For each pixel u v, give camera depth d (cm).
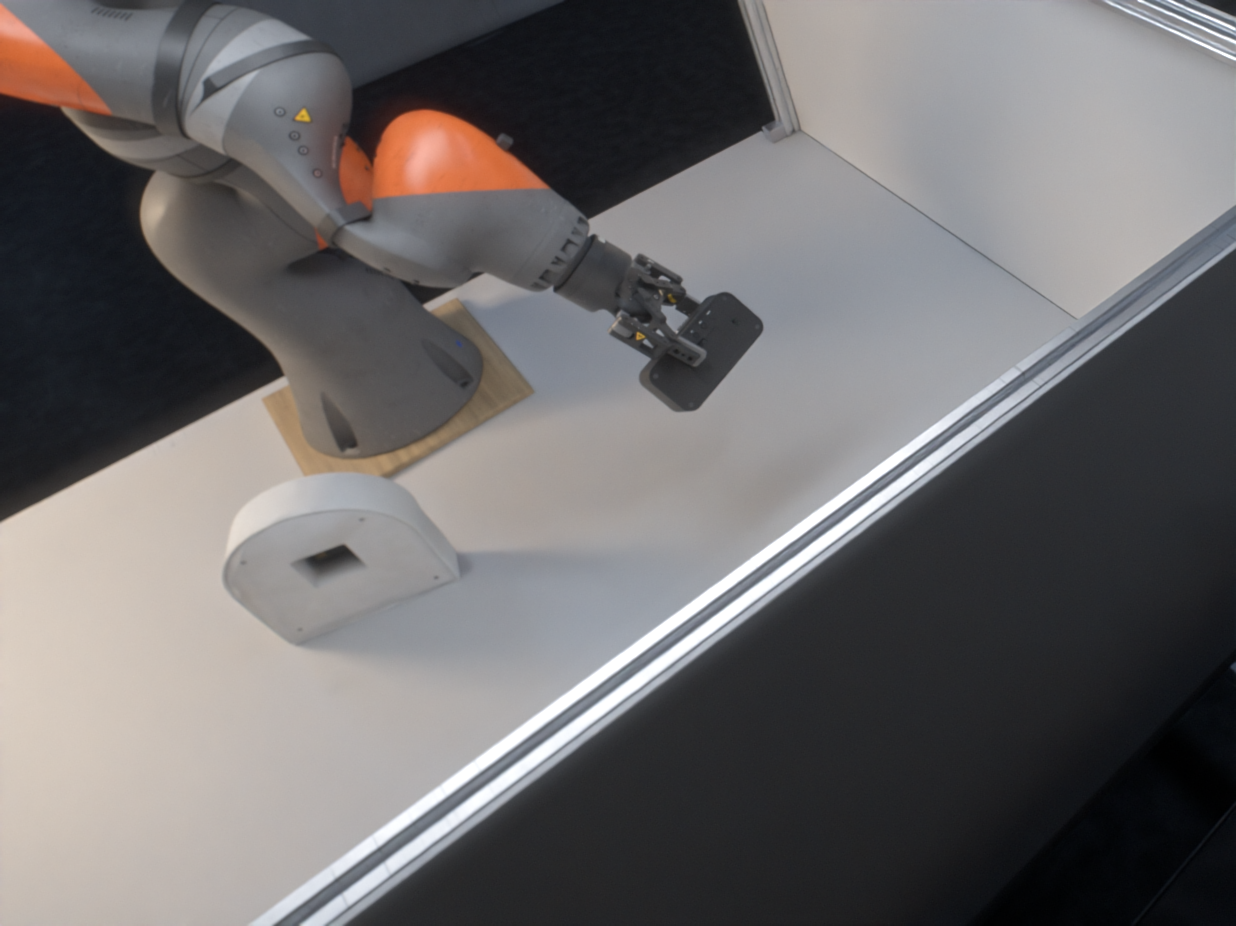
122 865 117.2
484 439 157.9
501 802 57.7
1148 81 126.0
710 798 69.9
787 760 74.0
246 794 122.0
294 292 142.7
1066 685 99.9
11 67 97.4
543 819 60.2
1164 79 123.7
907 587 74.9
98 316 294.9
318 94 106.3
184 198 130.4
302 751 125.3
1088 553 91.4
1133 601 102.0
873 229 187.3
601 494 149.5
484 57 383.3
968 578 79.9
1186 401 91.6
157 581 143.3
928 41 157.5
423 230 107.8
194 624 138.2
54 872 117.0
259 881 115.2
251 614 138.8
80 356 283.8
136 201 332.3
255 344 283.5
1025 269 172.7
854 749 79.4
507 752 59.6
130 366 280.1
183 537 148.2
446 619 136.8
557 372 166.8
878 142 187.7
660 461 153.1
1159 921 88.3
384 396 152.7
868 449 152.6
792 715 72.1
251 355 280.6
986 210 171.8
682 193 197.6
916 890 96.9
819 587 68.1
